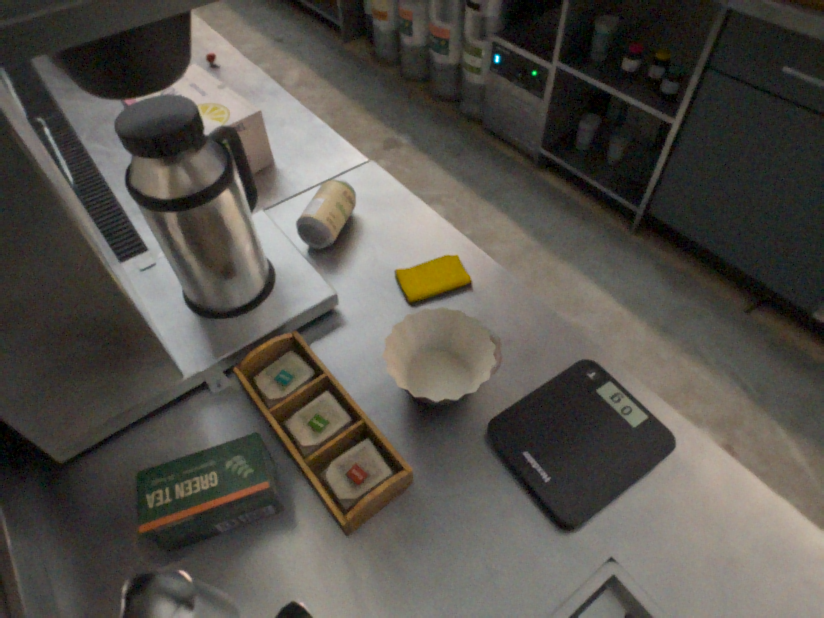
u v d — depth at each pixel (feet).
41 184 1.417
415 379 2.299
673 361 5.708
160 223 2.004
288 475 2.057
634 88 6.120
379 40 9.785
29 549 1.847
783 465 4.956
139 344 1.957
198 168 1.923
